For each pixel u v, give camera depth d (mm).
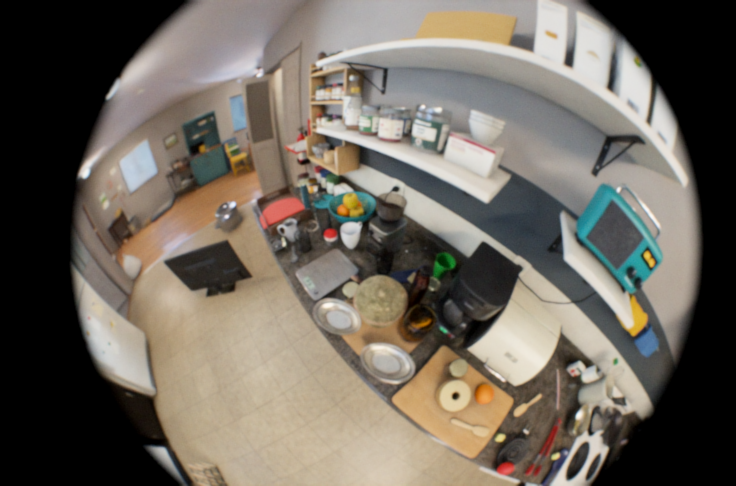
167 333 811
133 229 1355
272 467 404
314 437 722
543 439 212
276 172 2433
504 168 465
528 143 366
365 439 774
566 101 175
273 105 1788
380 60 387
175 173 2240
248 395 816
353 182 1103
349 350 519
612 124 92
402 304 529
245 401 768
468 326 566
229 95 2289
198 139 2352
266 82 1388
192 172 2687
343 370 1156
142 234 1551
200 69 677
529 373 377
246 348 1095
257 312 1353
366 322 560
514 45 196
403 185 820
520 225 509
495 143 444
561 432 196
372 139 500
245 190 2794
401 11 287
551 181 365
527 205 461
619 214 140
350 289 604
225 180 3128
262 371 1002
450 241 784
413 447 736
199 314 1139
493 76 290
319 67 629
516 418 325
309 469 493
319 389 1016
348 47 542
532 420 298
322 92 759
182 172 2419
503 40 162
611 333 264
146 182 1495
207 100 1905
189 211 2246
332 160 983
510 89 307
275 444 584
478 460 232
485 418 341
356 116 542
